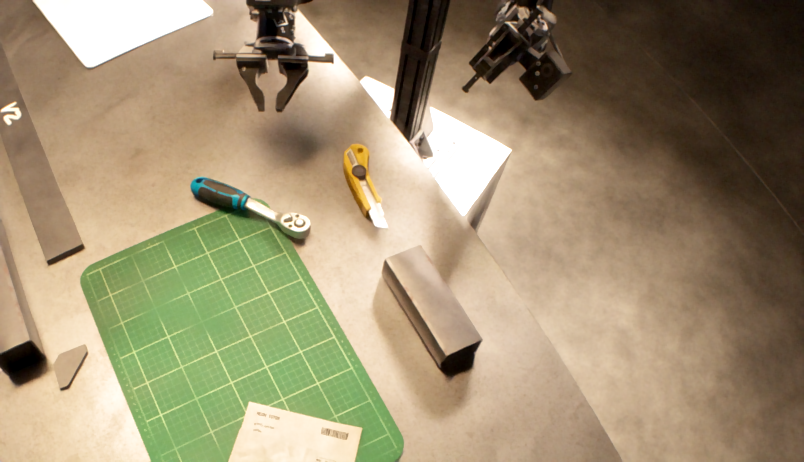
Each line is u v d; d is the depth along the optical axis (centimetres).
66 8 102.1
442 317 76.5
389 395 77.7
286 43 77.0
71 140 91.4
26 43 99.8
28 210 86.2
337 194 87.0
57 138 91.7
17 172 88.5
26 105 94.2
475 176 137.7
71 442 76.4
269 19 75.0
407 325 80.6
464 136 141.6
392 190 87.2
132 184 88.2
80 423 77.1
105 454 75.9
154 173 88.8
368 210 84.2
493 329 80.4
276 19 74.9
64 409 77.7
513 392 77.7
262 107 79.8
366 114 91.9
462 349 79.2
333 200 86.7
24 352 79.8
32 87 95.8
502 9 81.8
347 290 82.2
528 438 75.9
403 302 79.8
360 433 75.5
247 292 82.0
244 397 77.6
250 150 89.8
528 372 78.5
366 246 84.3
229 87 94.1
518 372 78.5
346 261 83.6
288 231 83.0
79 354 79.3
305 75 80.0
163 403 77.5
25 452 76.1
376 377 78.5
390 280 80.5
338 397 77.4
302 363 78.8
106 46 97.8
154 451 75.7
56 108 93.8
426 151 136.8
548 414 76.8
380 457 75.1
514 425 76.4
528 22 76.7
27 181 87.9
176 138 90.8
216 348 79.6
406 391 77.9
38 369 79.5
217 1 101.7
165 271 83.2
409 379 78.3
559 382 78.1
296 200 86.8
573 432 76.1
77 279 83.4
